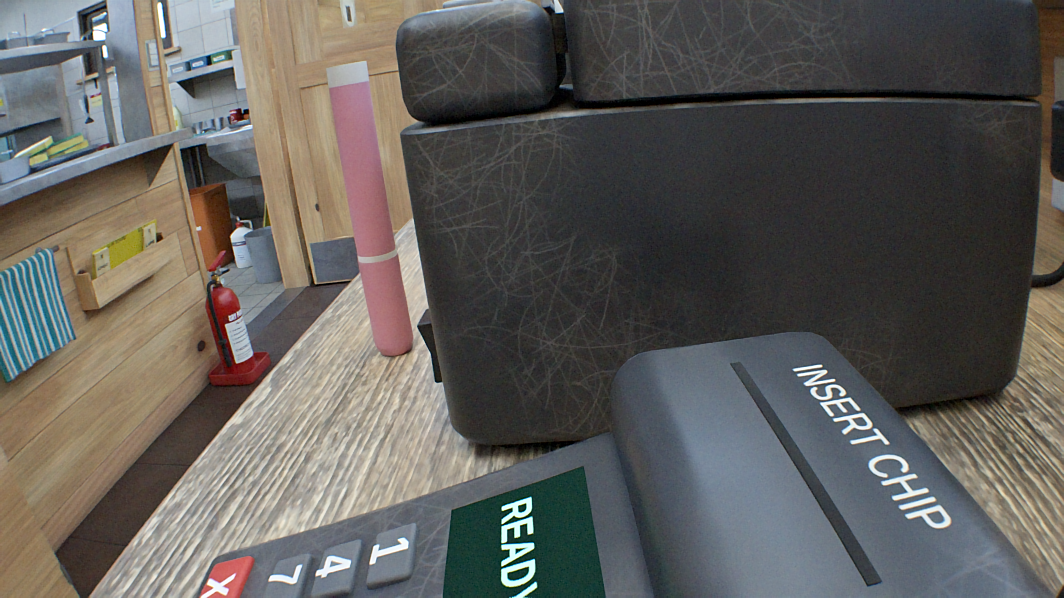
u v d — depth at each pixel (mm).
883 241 170
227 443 230
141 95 2054
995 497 149
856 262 173
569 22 164
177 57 4101
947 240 168
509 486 126
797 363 111
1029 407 183
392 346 285
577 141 168
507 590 99
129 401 1917
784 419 96
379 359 287
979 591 57
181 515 189
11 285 1351
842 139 162
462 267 182
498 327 188
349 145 255
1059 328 228
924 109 156
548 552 104
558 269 181
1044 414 177
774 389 104
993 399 193
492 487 128
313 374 280
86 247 1741
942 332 178
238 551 138
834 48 153
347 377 274
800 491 80
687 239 175
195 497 198
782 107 160
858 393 99
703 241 175
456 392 199
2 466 1002
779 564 68
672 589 74
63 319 1548
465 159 172
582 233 177
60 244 1635
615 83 162
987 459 165
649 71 160
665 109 163
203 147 4334
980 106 153
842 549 68
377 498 193
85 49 1907
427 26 163
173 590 156
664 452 95
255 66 3015
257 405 257
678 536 79
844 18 150
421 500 132
